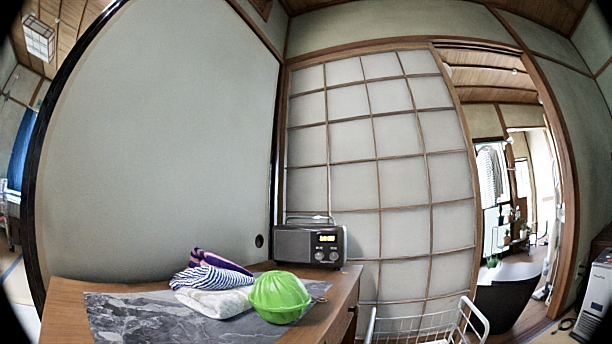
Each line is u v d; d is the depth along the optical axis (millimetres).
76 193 149
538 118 1480
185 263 415
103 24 133
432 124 747
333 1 1146
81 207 157
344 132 903
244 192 726
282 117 1030
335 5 1161
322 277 535
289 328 232
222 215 599
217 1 545
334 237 625
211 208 557
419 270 620
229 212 633
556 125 341
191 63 488
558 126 320
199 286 272
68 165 131
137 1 205
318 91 1014
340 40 1025
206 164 560
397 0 960
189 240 451
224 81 649
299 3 1188
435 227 644
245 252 673
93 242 168
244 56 765
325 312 296
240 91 742
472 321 566
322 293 399
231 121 687
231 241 616
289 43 1191
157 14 302
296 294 253
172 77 424
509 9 468
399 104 830
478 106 2194
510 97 1761
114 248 222
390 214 735
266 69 947
